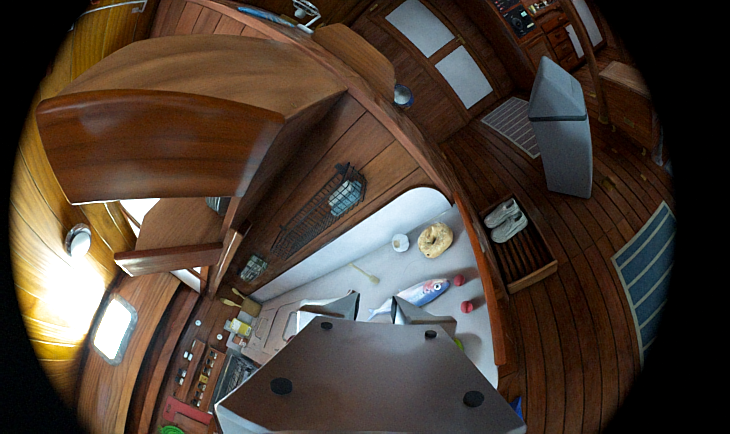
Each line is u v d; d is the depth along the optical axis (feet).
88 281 0.997
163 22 0.492
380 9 4.203
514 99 4.672
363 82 1.671
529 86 3.710
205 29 0.692
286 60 0.588
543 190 2.788
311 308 0.365
